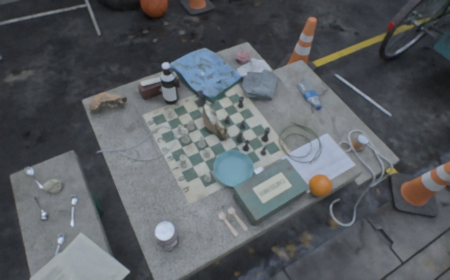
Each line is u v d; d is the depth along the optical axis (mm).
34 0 2743
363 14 2830
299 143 1129
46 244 1169
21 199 1265
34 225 1207
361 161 1430
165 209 968
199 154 1085
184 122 1160
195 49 2462
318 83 1708
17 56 2338
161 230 820
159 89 1203
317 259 1592
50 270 1115
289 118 1192
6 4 2693
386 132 2074
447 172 1505
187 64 1311
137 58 2378
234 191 961
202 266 891
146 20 2647
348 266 1578
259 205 910
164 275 860
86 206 1260
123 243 1598
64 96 2136
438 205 1788
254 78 1242
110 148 1084
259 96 1230
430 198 1788
